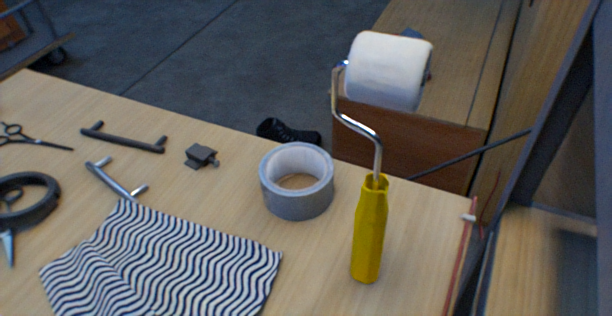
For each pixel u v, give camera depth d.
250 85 2.320
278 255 0.530
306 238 0.554
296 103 2.190
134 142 0.685
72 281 0.514
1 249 0.562
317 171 0.616
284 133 1.849
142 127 0.727
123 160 0.672
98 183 0.639
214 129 0.716
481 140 1.431
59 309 0.496
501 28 1.853
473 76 1.611
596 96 0.278
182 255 0.541
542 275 0.482
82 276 0.514
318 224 0.569
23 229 0.584
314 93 2.244
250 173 0.640
